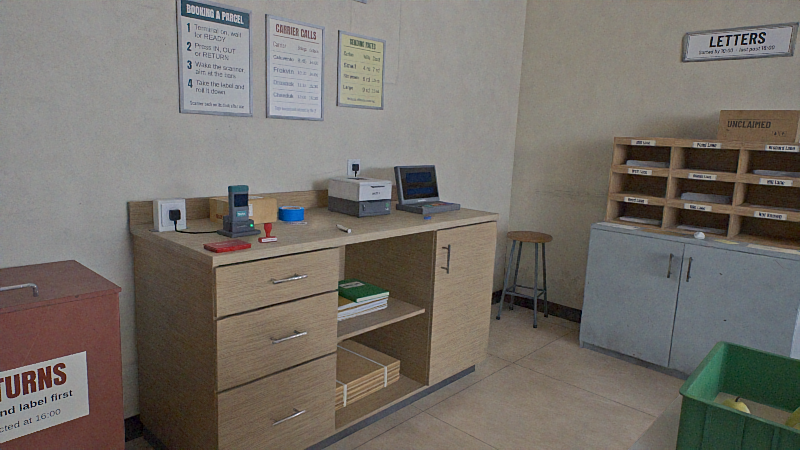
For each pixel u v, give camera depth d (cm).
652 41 331.1
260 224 218.0
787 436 74.0
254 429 183.9
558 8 370.2
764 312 266.2
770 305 264.2
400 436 230.4
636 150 340.9
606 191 359.2
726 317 277.7
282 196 252.8
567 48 368.4
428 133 328.6
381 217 248.8
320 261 194.1
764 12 292.0
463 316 268.0
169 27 207.5
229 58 226.3
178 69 211.8
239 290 171.2
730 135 282.8
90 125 192.7
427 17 312.4
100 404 163.6
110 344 163.0
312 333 196.5
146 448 215.2
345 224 226.5
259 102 240.5
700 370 90.6
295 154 258.8
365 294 239.9
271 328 182.6
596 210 365.1
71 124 188.4
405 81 307.0
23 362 147.2
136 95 202.4
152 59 204.7
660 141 305.4
